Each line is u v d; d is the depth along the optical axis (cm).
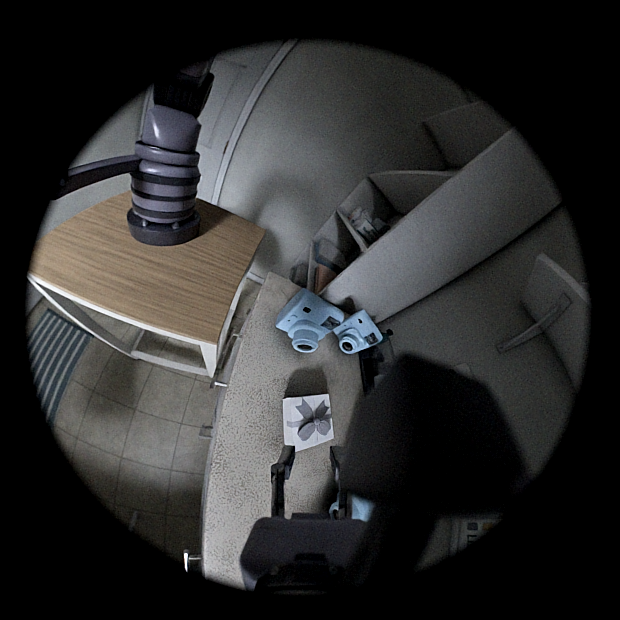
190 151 13.4
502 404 15.4
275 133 46.4
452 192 17.6
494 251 24.6
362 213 67.3
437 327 39.8
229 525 6.7
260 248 116.4
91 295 10.1
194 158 14.8
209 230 35.3
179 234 24.5
